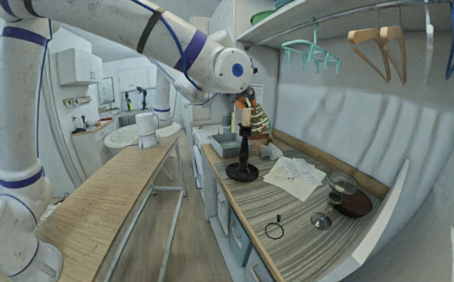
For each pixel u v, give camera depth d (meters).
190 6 1.253
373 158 0.425
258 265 0.538
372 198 0.392
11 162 0.144
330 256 0.244
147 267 0.812
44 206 0.248
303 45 0.684
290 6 0.340
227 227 1.019
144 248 0.971
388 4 0.109
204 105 0.861
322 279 0.124
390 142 0.345
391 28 0.091
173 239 1.103
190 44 0.208
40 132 0.940
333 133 0.632
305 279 0.208
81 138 1.374
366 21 0.252
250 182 0.583
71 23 0.114
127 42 0.177
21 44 0.096
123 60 3.135
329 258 0.239
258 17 0.599
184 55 0.213
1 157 0.119
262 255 0.299
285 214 0.409
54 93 0.966
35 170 0.219
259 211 0.432
